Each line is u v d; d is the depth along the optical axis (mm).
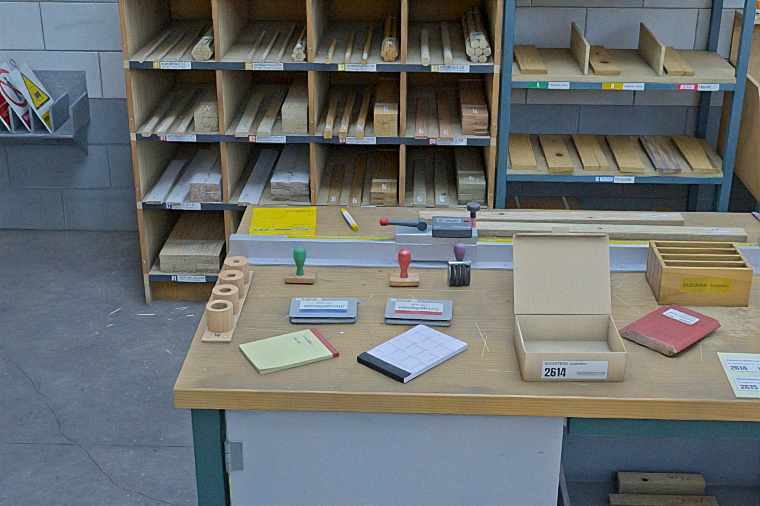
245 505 1925
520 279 1946
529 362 1813
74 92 4504
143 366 3669
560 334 1946
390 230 2435
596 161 4113
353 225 2430
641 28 4250
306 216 2509
